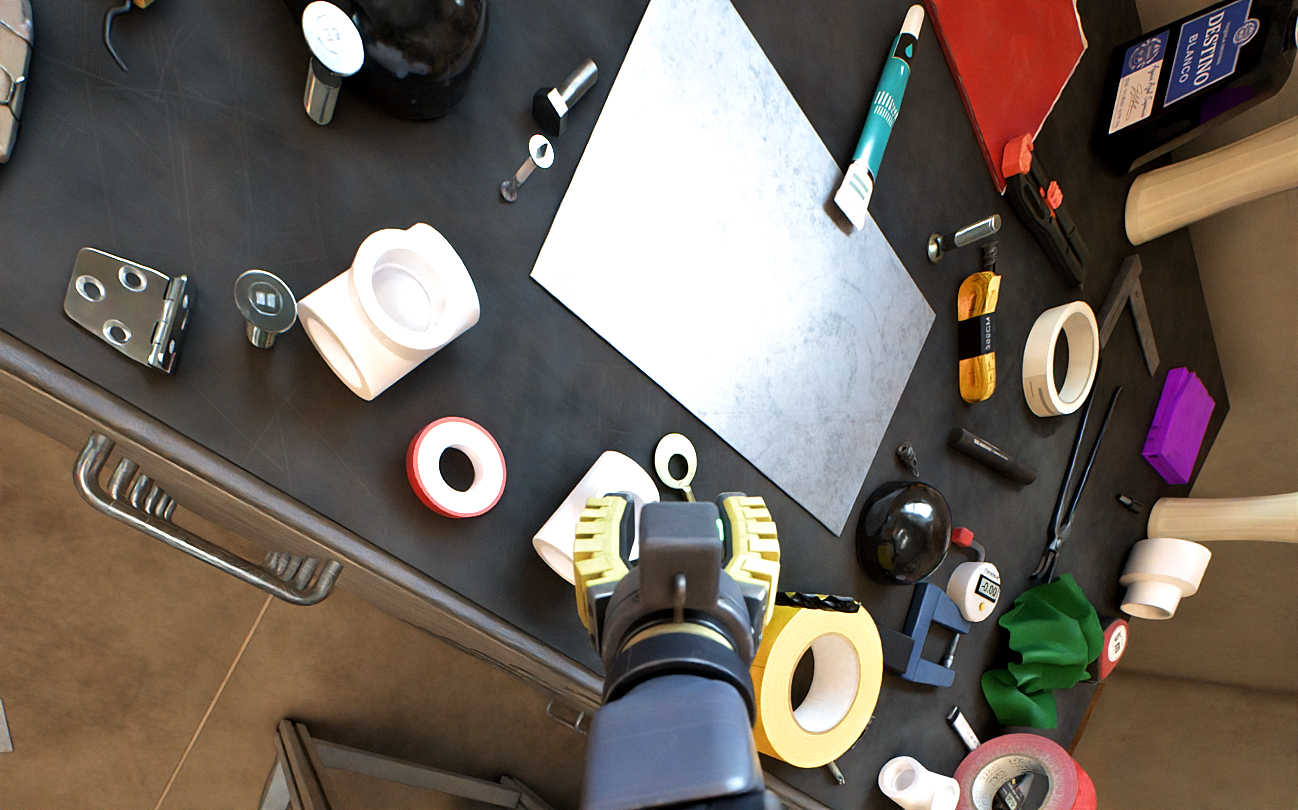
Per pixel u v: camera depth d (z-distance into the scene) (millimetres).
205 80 264
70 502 932
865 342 494
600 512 256
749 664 207
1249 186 574
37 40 238
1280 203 684
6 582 916
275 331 257
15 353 256
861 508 538
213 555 392
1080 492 714
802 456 486
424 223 318
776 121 408
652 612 193
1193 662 1610
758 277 428
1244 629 1391
